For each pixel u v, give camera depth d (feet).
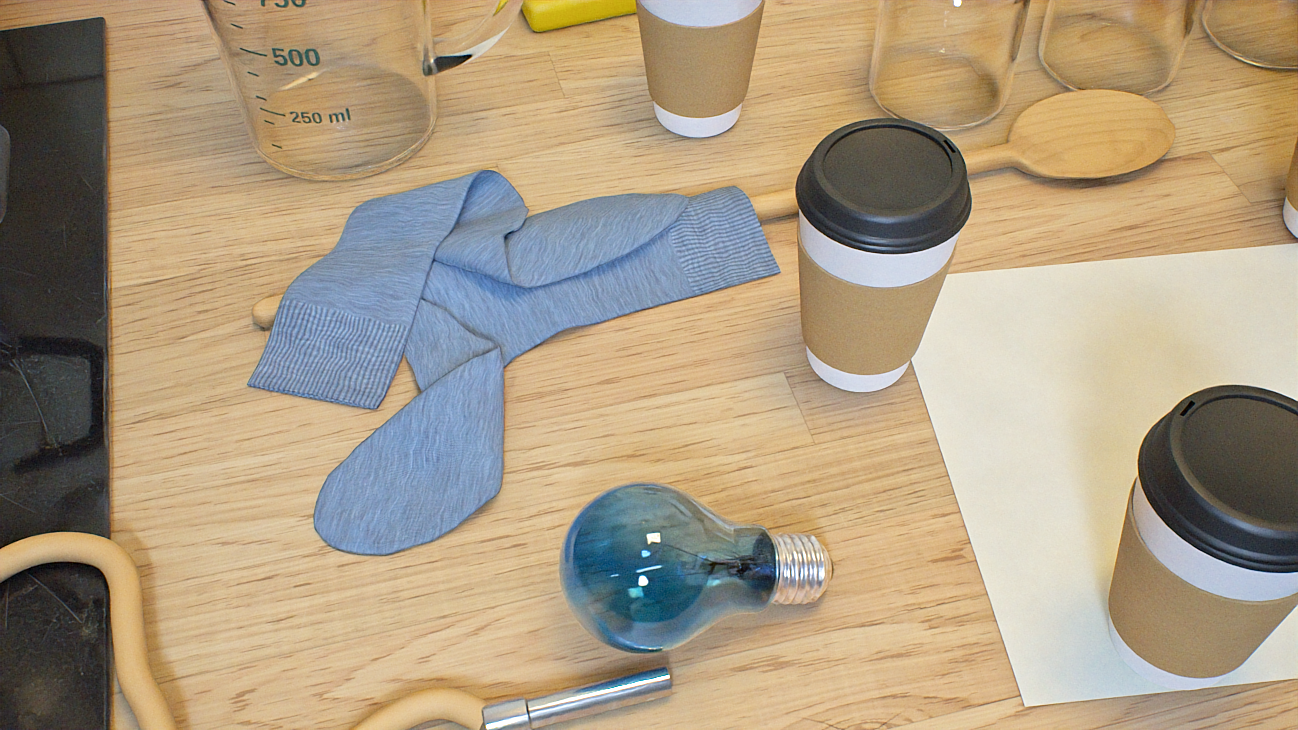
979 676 1.644
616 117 2.347
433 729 1.602
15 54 2.438
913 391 1.939
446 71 2.433
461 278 2.038
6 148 1.906
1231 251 2.118
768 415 1.911
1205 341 1.996
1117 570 1.576
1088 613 1.698
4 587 1.713
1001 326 2.017
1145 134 2.271
